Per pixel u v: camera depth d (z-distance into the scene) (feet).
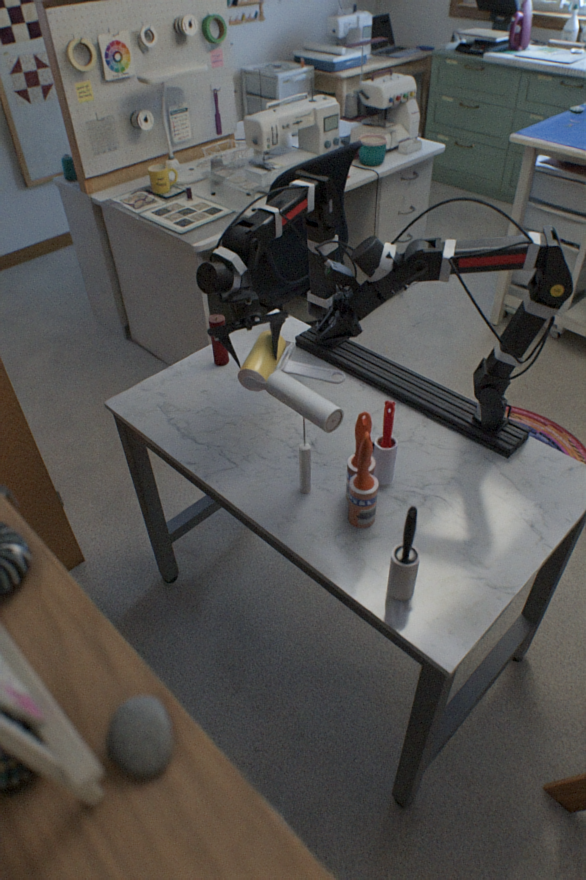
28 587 1.903
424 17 14.990
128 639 6.173
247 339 5.704
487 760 5.229
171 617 6.348
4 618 1.823
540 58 11.835
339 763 5.250
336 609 6.369
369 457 3.661
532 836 4.791
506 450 4.423
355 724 5.492
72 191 8.853
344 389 5.113
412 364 9.499
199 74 8.795
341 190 8.230
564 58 11.775
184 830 1.399
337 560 3.843
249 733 5.458
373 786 5.105
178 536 6.349
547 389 8.961
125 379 9.410
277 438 4.690
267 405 4.985
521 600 6.383
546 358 9.530
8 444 5.500
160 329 9.199
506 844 4.757
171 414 4.934
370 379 5.097
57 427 8.621
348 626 6.221
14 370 9.670
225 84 9.169
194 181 8.763
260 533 4.217
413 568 3.421
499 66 12.550
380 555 3.862
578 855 4.680
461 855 4.713
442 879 4.599
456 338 9.997
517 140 8.210
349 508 3.979
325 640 6.113
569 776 5.109
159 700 1.629
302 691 5.732
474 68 12.801
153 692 1.646
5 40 10.329
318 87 14.078
